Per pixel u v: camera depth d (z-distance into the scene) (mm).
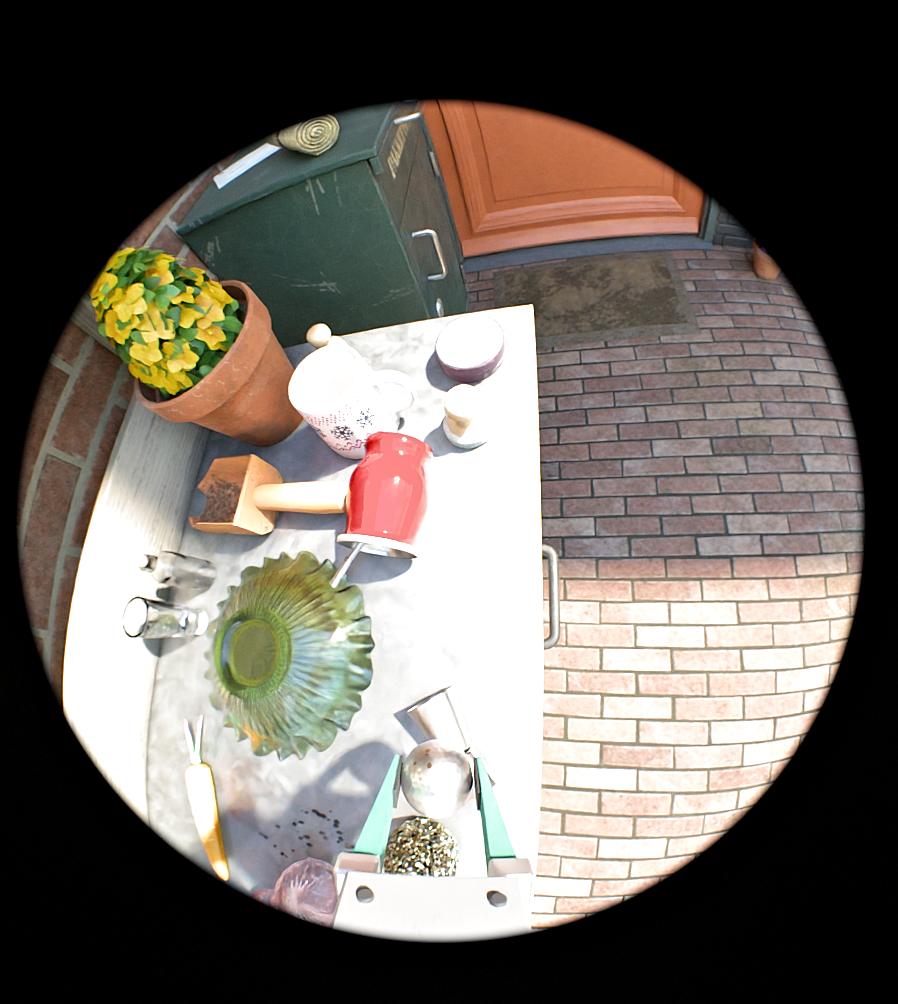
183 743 397
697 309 1307
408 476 340
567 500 1231
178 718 409
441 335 435
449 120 1087
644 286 1382
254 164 507
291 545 436
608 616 1094
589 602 1121
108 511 388
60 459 387
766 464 1087
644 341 1327
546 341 1427
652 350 1307
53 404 370
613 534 1160
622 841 895
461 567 374
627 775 951
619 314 1372
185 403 344
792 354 1156
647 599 1078
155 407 348
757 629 966
